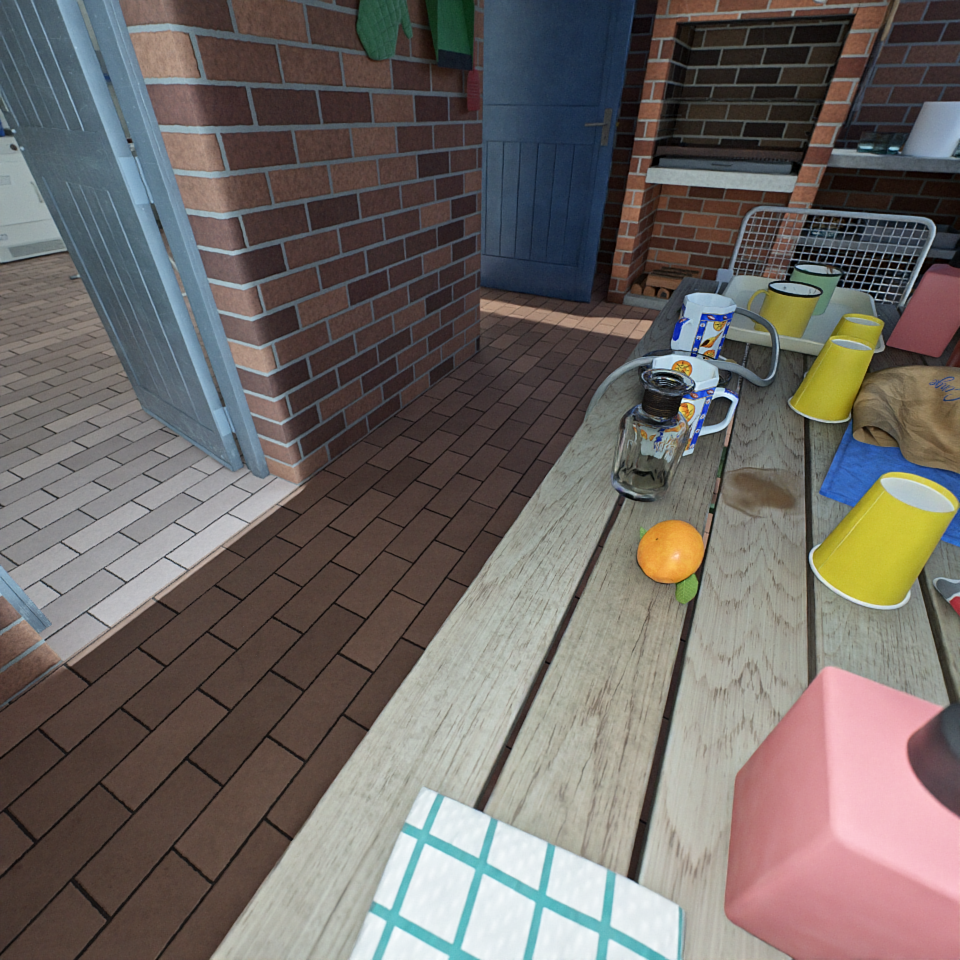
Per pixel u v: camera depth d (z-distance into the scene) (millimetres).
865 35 2165
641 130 2730
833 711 205
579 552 448
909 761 180
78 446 1874
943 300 776
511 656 362
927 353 817
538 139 2898
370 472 1763
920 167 2369
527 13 2605
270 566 1399
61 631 1220
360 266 1648
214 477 1729
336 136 1403
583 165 2877
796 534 470
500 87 2846
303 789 944
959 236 2497
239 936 239
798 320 835
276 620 1253
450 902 237
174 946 767
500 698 336
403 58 1542
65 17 1009
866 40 2172
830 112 2344
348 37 1341
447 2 1606
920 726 194
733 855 256
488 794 941
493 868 248
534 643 371
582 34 2553
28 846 867
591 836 273
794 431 621
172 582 1348
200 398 1596
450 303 2240
